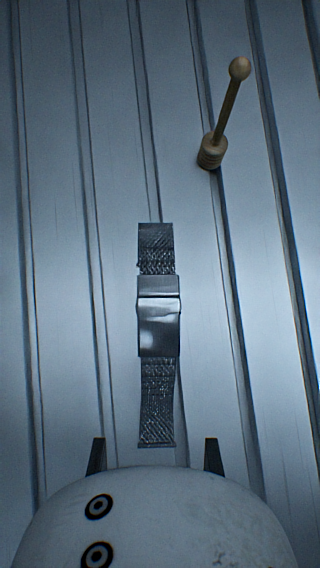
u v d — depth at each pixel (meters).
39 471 0.285
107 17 0.332
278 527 0.101
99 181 0.309
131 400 0.284
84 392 0.284
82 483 0.105
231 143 0.319
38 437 0.289
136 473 0.103
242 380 0.302
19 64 0.335
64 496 0.103
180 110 0.322
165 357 0.231
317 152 0.321
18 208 0.305
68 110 0.318
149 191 0.322
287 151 0.320
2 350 0.286
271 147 0.333
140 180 0.311
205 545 0.085
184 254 0.303
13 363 0.285
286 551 0.095
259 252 0.306
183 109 0.322
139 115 0.321
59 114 0.317
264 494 0.279
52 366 0.286
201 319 0.296
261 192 0.314
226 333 0.295
